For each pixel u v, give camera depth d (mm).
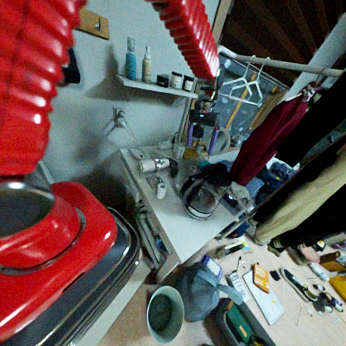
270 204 641
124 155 792
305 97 590
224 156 1982
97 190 997
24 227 217
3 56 125
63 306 338
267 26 844
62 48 148
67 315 338
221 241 1289
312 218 559
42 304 264
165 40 617
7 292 243
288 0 805
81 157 760
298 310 1022
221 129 764
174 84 698
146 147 892
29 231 233
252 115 2051
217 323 848
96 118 670
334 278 1249
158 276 822
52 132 606
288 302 1046
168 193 647
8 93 137
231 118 1556
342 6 1150
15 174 179
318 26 1102
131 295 745
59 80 161
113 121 727
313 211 535
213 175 459
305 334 923
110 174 965
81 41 477
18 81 138
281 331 903
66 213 297
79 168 798
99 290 431
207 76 377
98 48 512
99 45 509
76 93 563
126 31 525
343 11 1160
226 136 751
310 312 1026
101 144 776
